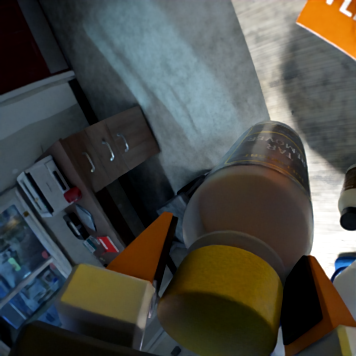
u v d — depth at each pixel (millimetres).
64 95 1808
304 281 73
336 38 225
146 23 1211
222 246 65
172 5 1062
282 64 359
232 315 55
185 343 71
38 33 1484
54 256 2020
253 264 61
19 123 1564
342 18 204
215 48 1146
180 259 2916
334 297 65
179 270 65
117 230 2250
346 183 364
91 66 1673
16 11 1287
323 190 479
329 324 58
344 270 268
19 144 1598
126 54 1445
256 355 63
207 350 69
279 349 270
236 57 1128
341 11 199
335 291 68
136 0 1118
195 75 1325
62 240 1987
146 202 2534
